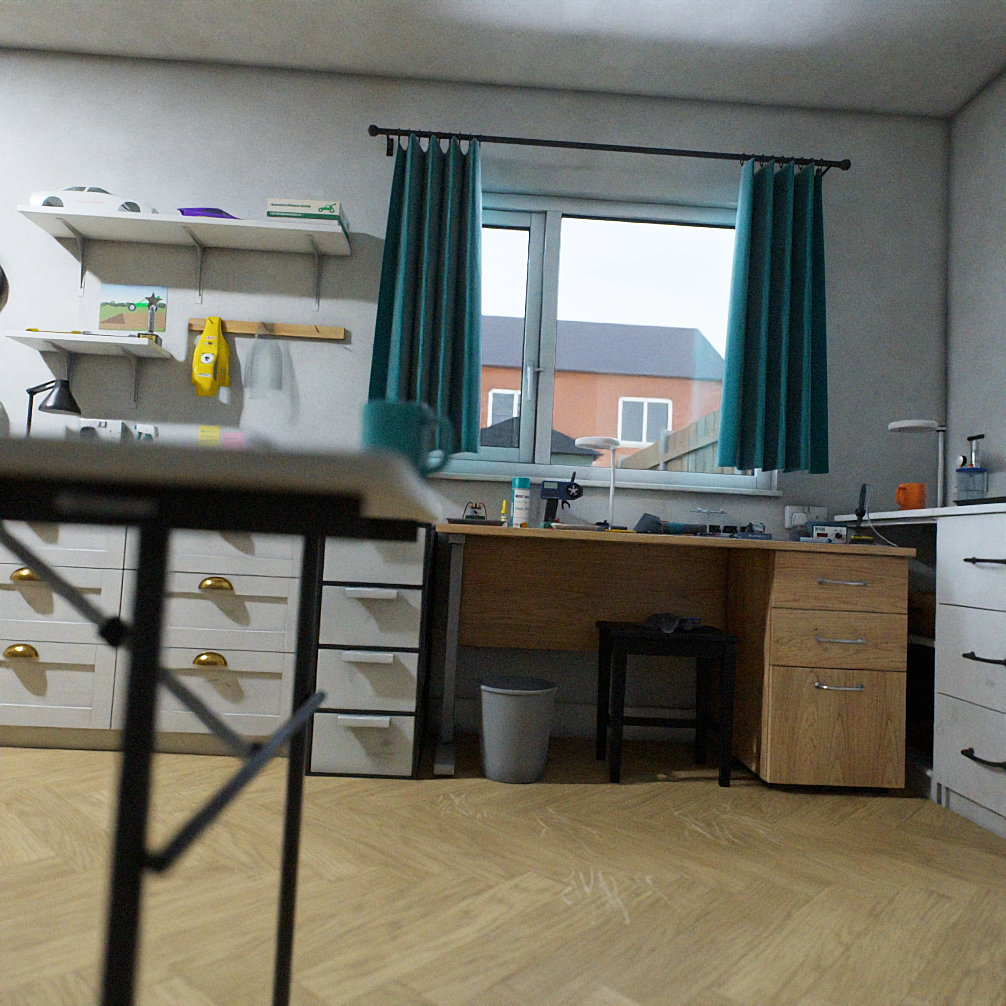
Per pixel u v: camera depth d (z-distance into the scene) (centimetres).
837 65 267.2
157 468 43.8
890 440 286.7
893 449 286.5
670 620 234.2
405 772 215.7
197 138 282.2
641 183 288.5
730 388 271.0
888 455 286.3
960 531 211.0
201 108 282.9
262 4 251.3
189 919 132.5
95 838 164.5
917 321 289.9
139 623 51.8
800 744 220.8
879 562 225.0
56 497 50.1
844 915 146.5
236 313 279.0
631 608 261.1
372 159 284.6
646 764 243.7
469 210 269.2
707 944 133.0
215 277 279.4
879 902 152.9
